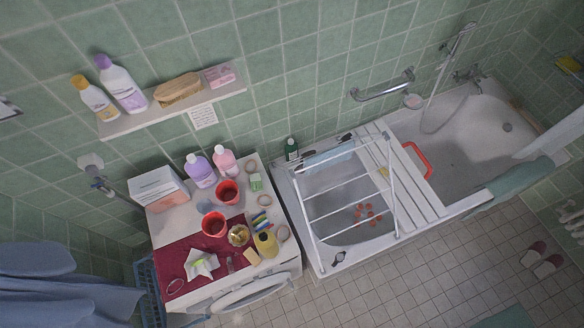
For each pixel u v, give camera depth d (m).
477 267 2.042
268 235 1.126
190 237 1.349
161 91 0.974
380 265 2.073
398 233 1.612
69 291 1.131
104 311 1.360
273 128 1.563
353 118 1.822
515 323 1.874
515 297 1.949
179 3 0.854
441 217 1.613
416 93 1.884
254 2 0.944
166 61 0.990
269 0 0.960
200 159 1.294
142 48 0.920
